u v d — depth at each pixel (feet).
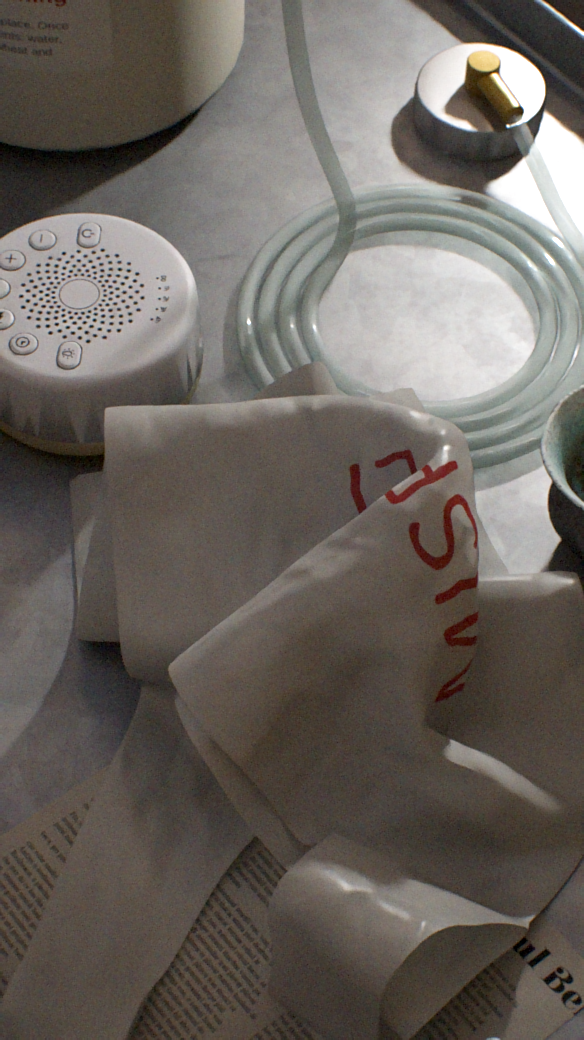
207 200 3.252
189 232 3.213
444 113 3.285
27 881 2.589
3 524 2.896
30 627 2.801
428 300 3.143
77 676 2.759
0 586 2.838
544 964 2.539
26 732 2.710
